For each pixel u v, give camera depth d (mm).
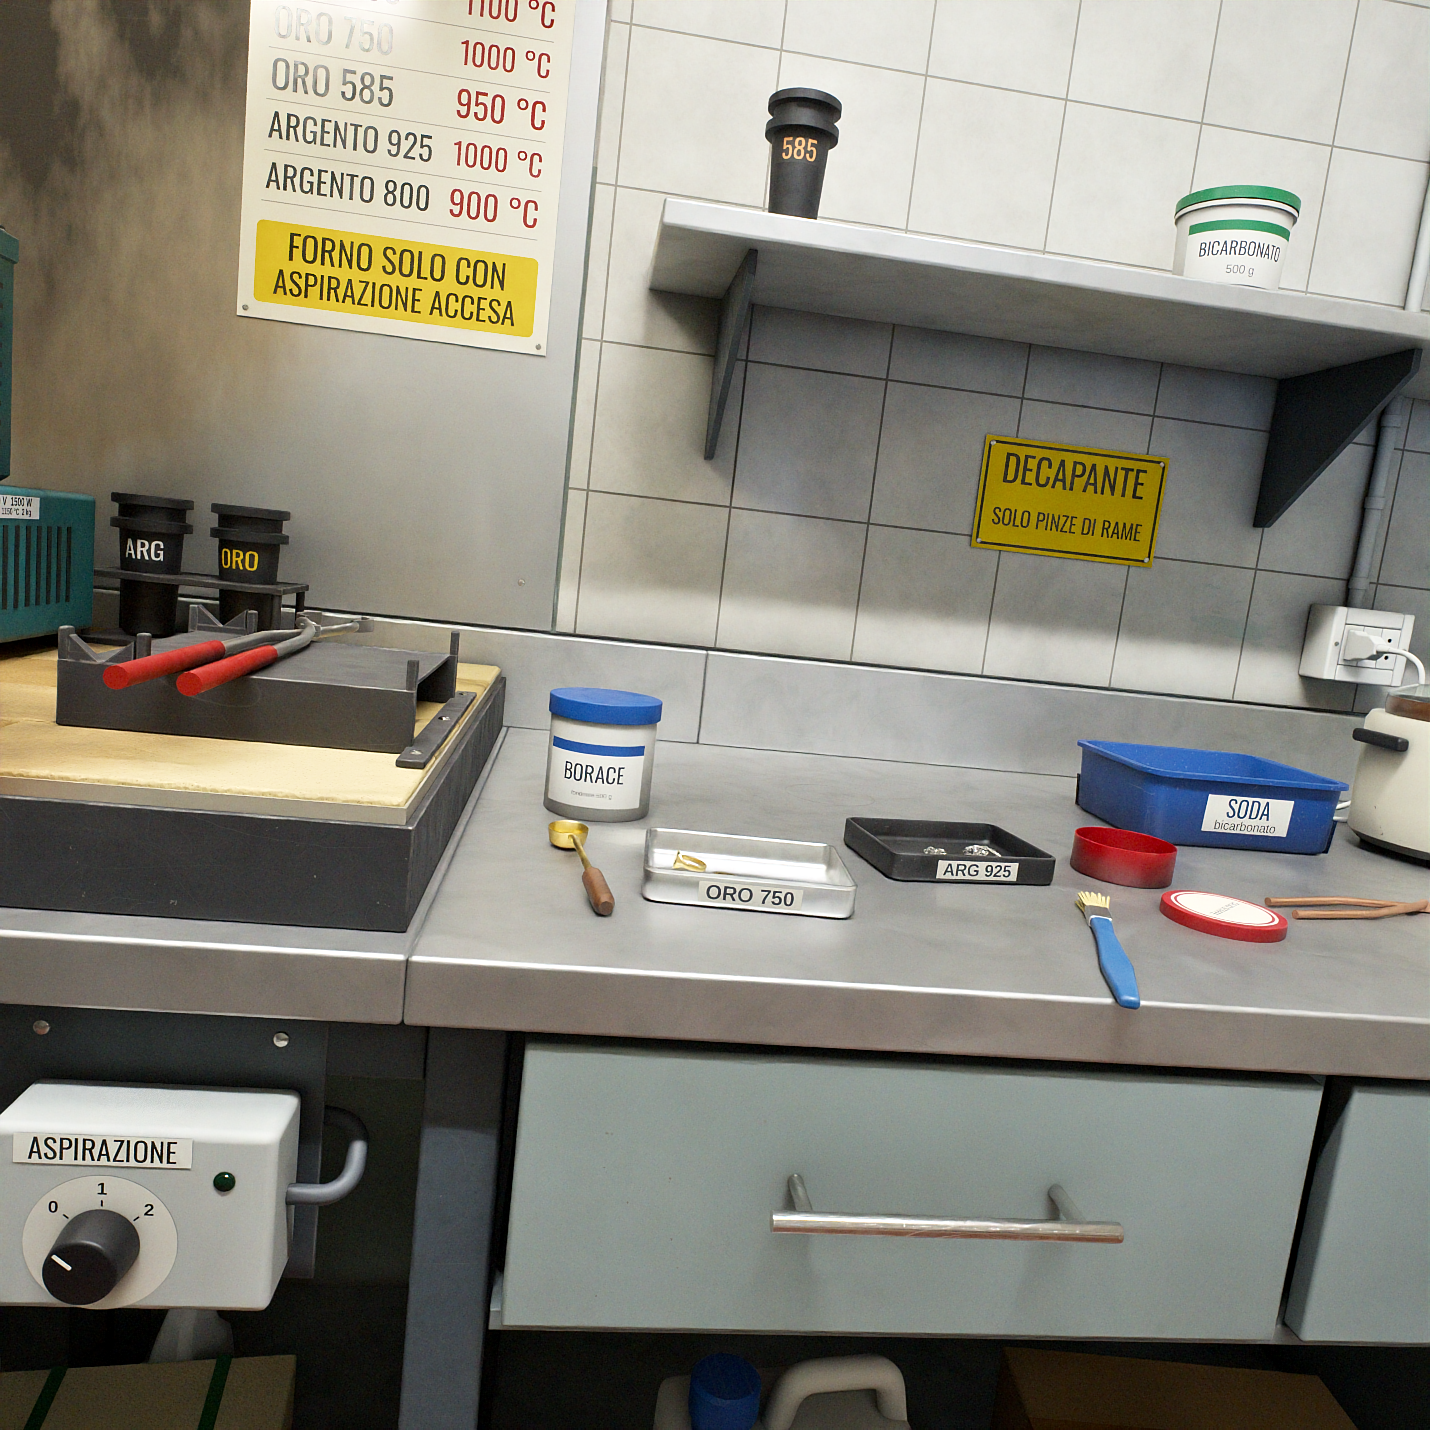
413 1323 558
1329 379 1105
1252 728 1227
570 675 1130
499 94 1056
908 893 698
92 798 513
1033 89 1112
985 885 737
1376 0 1137
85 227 1035
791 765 1096
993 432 1162
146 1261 492
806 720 1166
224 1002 501
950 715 1184
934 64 1097
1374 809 978
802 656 1176
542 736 1101
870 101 1096
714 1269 555
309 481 1093
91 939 490
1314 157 1155
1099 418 1173
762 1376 818
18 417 1054
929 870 725
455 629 1110
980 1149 561
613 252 1090
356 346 1079
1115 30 1112
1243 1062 566
